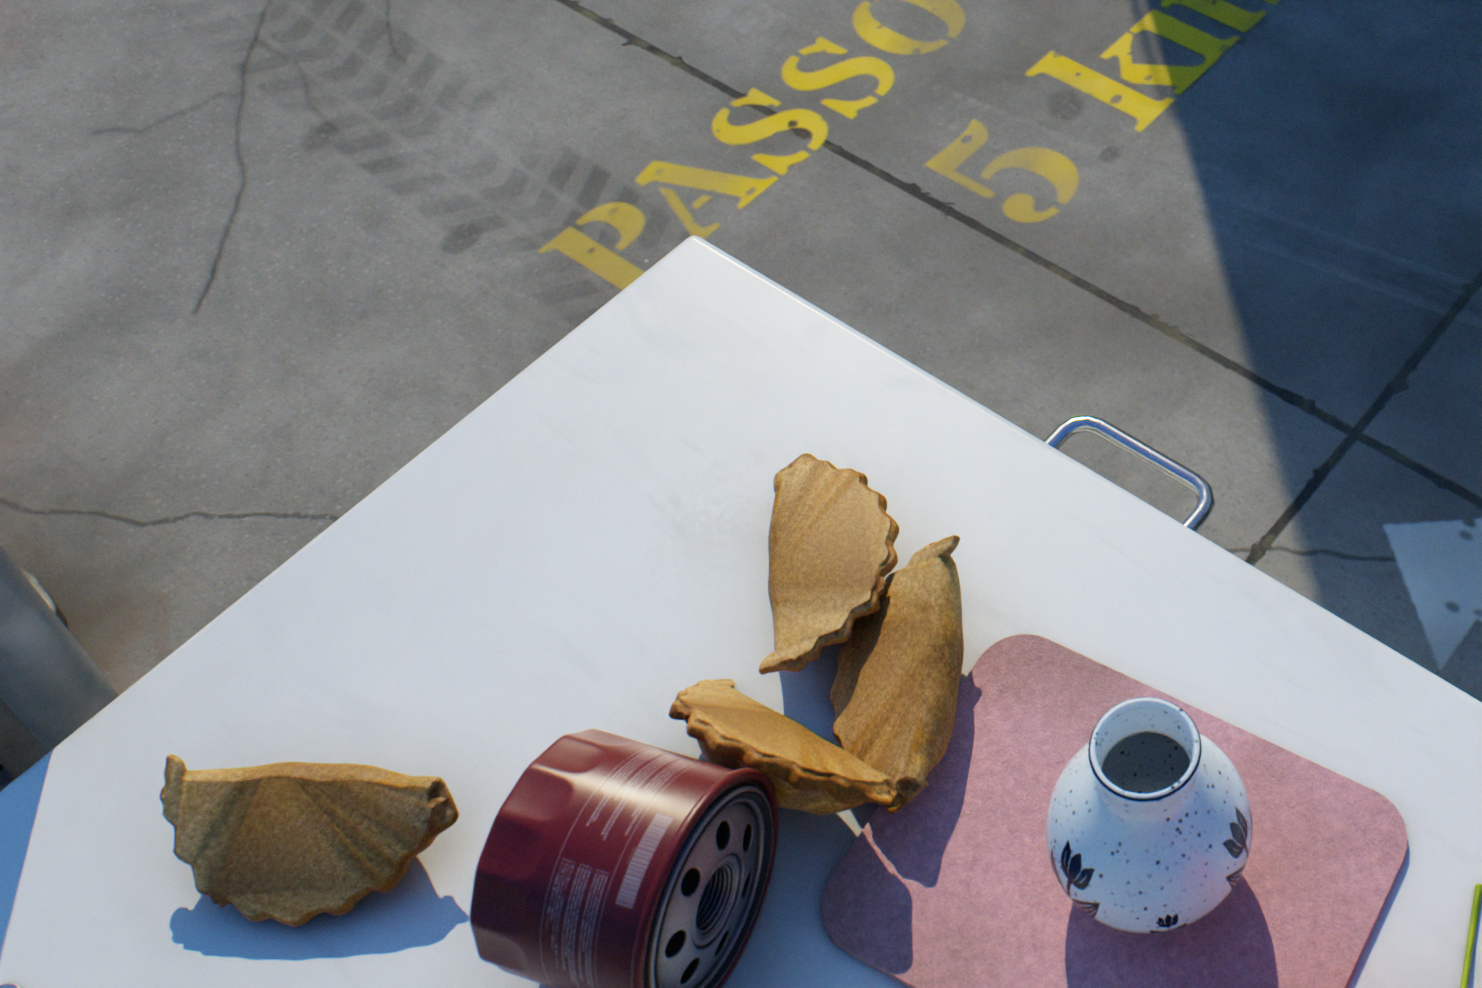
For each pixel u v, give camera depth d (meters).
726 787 0.751
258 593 0.916
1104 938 0.794
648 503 0.954
